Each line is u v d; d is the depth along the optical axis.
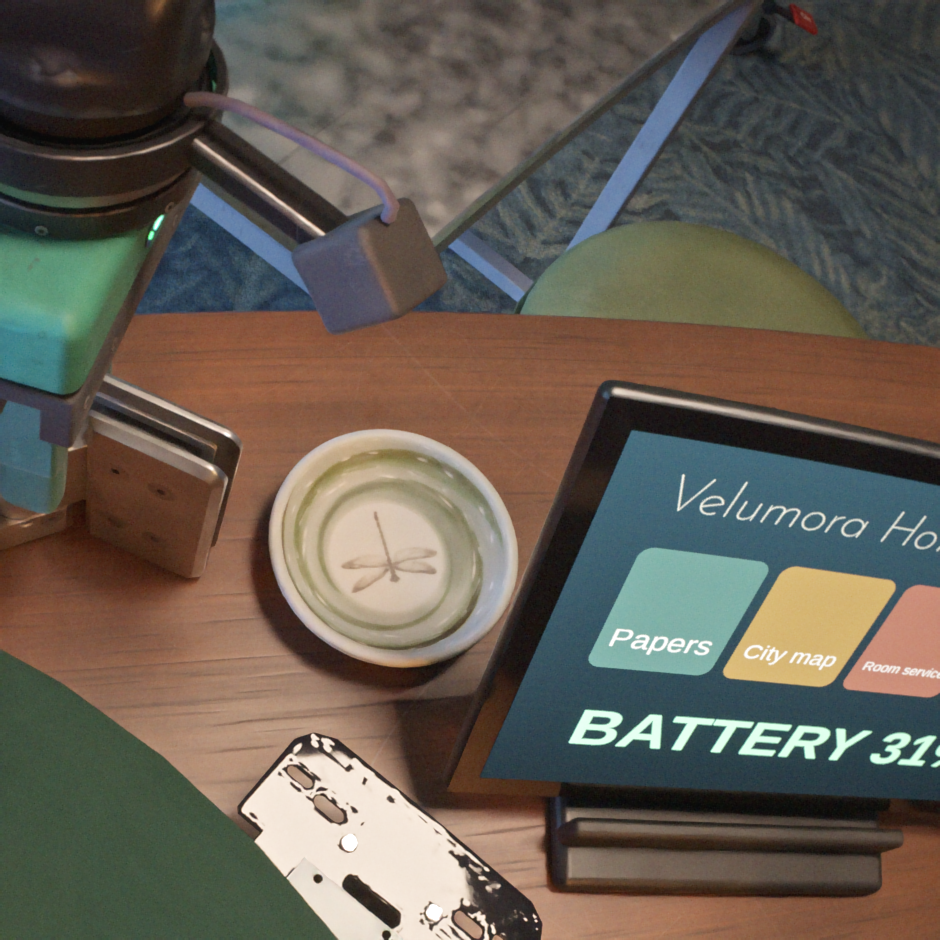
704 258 0.865
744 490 0.336
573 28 0.727
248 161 0.261
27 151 0.240
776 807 0.486
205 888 0.145
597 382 0.528
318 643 0.470
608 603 0.369
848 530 0.352
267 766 0.454
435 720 0.473
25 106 0.235
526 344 0.524
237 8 0.669
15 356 0.272
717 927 0.481
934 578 0.371
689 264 0.860
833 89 1.899
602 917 0.470
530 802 0.474
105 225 0.268
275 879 0.156
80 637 0.449
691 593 0.369
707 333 0.550
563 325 0.531
